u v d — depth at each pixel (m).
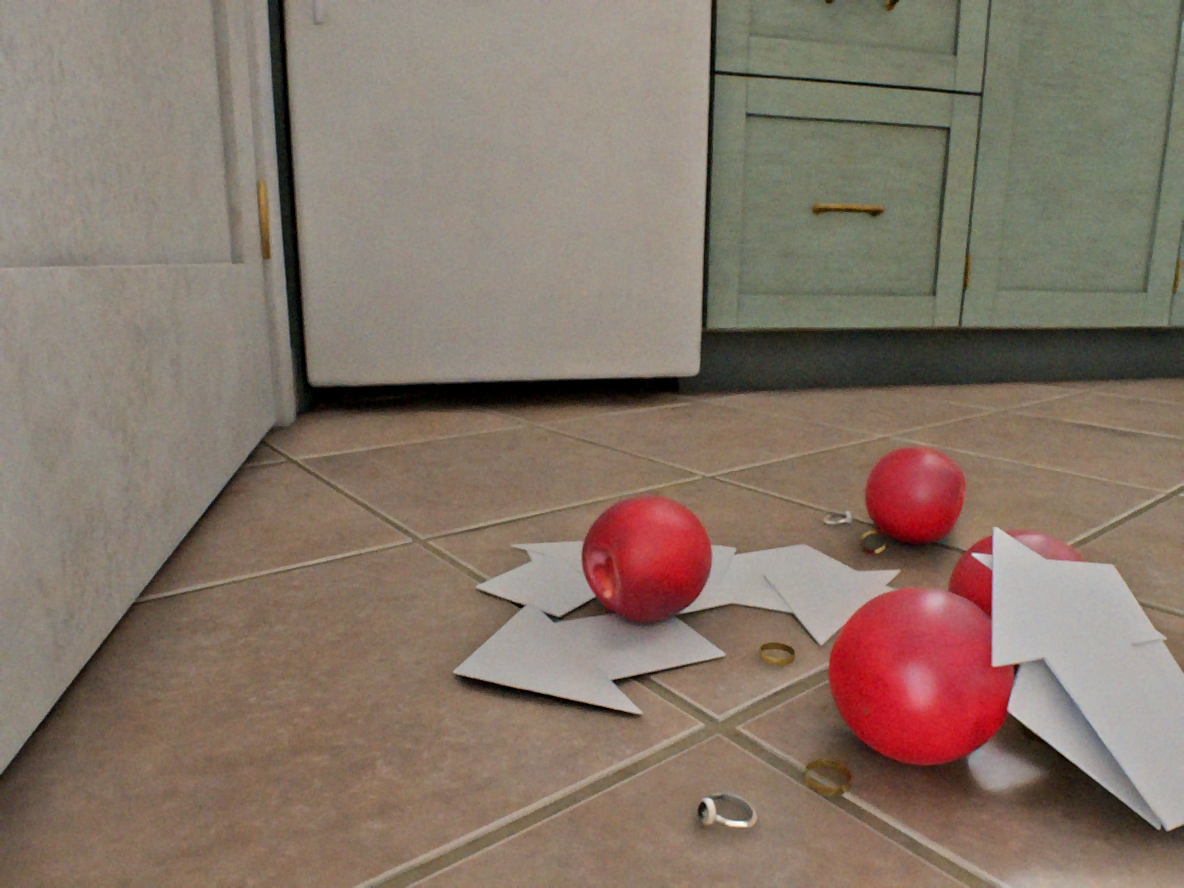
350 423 1.007
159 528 0.507
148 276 0.507
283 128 0.996
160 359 0.526
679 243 1.105
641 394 1.243
